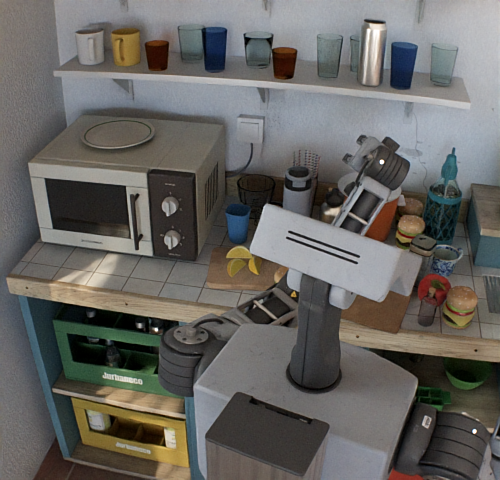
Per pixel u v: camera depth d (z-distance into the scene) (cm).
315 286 77.8
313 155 181.5
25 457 194.8
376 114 178.0
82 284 160.9
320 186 192.0
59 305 191.1
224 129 181.3
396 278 73.8
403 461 85.4
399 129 178.9
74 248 175.0
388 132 180.2
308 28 168.7
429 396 170.4
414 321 149.0
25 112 173.8
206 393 87.2
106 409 199.8
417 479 190.7
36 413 201.2
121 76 164.5
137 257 171.5
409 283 80.5
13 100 166.2
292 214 78.7
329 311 80.2
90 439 211.8
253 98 183.5
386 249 72.5
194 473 194.0
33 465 201.0
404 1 158.8
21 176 176.8
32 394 197.4
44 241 174.7
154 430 216.2
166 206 155.5
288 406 84.4
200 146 168.5
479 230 162.4
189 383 100.4
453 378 170.8
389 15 161.8
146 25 177.7
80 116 187.9
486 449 88.0
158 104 190.9
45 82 182.6
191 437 183.9
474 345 142.5
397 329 145.8
